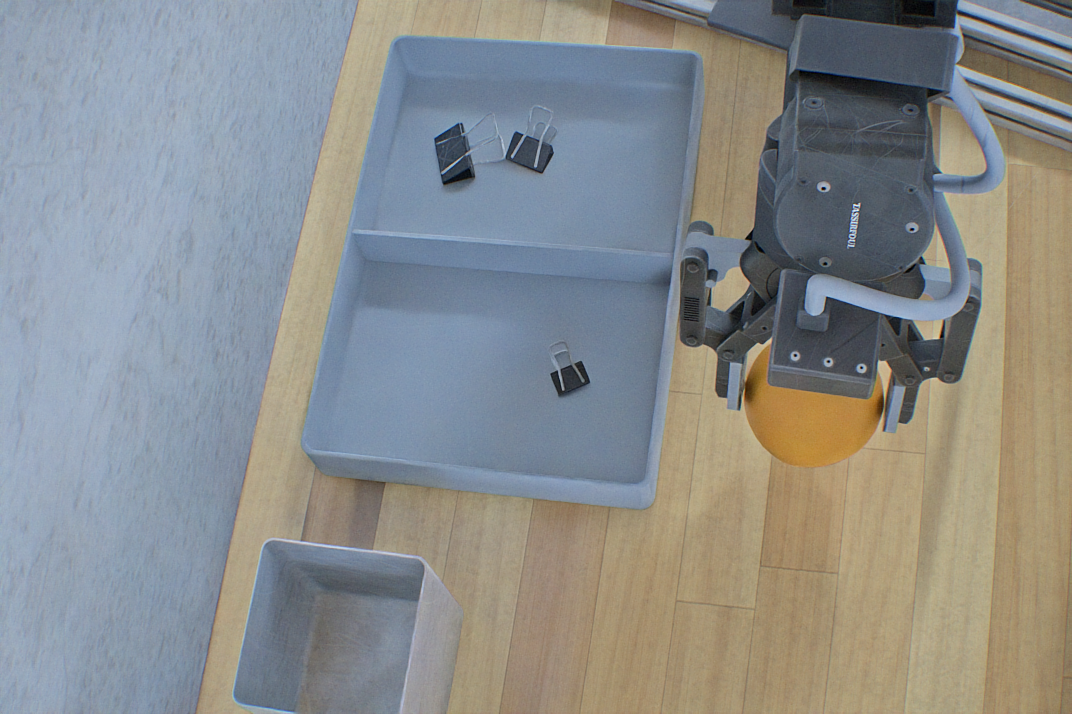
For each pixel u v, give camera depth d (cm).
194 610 100.1
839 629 77.3
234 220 101.3
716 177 88.3
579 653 78.7
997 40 87.3
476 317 86.6
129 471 88.4
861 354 56.8
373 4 96.5
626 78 90.8
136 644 91.1
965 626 76.3
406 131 92.0
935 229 85.2
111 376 85.0
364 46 95.3
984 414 80.6
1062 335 81.6
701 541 80.1
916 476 79.8
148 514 91.6
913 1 54.4
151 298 89.4
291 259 113.3
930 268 66.1
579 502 81.2
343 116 93.4
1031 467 79.1
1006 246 84.2
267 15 103.1
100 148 80.7
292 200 112.3
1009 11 194.2
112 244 83.5
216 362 100.6
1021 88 85.6
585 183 88.9
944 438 80.4
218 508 103.1
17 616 75.7
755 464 81.3
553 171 89.5
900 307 54.1
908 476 79.9
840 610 77.6
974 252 84.3
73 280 79.2
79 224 79.3
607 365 84.4
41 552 78.0
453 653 78.4
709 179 88.3
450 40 89.8
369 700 78.9
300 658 79.6
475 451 83.5
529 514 82.0
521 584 80.5
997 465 79.4
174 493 95.4
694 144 85.7
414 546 82.1
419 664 71.2
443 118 92.0
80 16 76.5
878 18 55.7
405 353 86.3
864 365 56.6
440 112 92.2
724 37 92.0
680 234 82.7
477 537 81.9
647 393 83.4
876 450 80.7
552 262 85.3
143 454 90.2
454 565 81.4
